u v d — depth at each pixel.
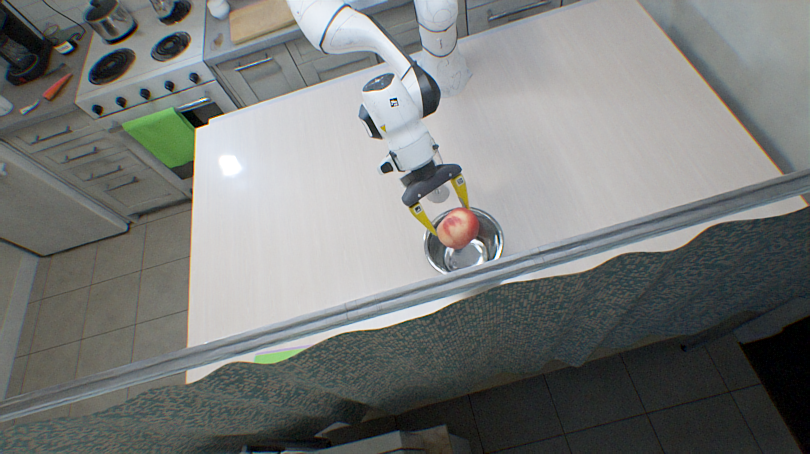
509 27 1.517
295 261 1.228
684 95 1.241
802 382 1.611
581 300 0.539
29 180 2.065
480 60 1.463
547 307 0.534
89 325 2.354
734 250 0.495
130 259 2.518
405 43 1.942
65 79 1.880
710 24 1.419
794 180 0.443
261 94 2.024
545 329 0.631
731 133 1.156
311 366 0.500
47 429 0.515
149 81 1.795
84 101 1.808
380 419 1.842
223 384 0.496
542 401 1.756
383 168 0.883
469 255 1.133
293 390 0.636
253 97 2.019
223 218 1.353
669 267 0.511
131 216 2.595
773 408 1.592
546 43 1.442
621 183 1.149
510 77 1.401
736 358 1.692
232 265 1.263
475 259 1.125
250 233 1.305
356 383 0.638
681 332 0.932
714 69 1.460
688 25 1.523
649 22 1.400
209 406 0.580
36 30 1.979
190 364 0.473
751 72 1.309
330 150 1.401
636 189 1.132
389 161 0.866
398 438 0.741
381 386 0.725
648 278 0.493
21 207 2.208
